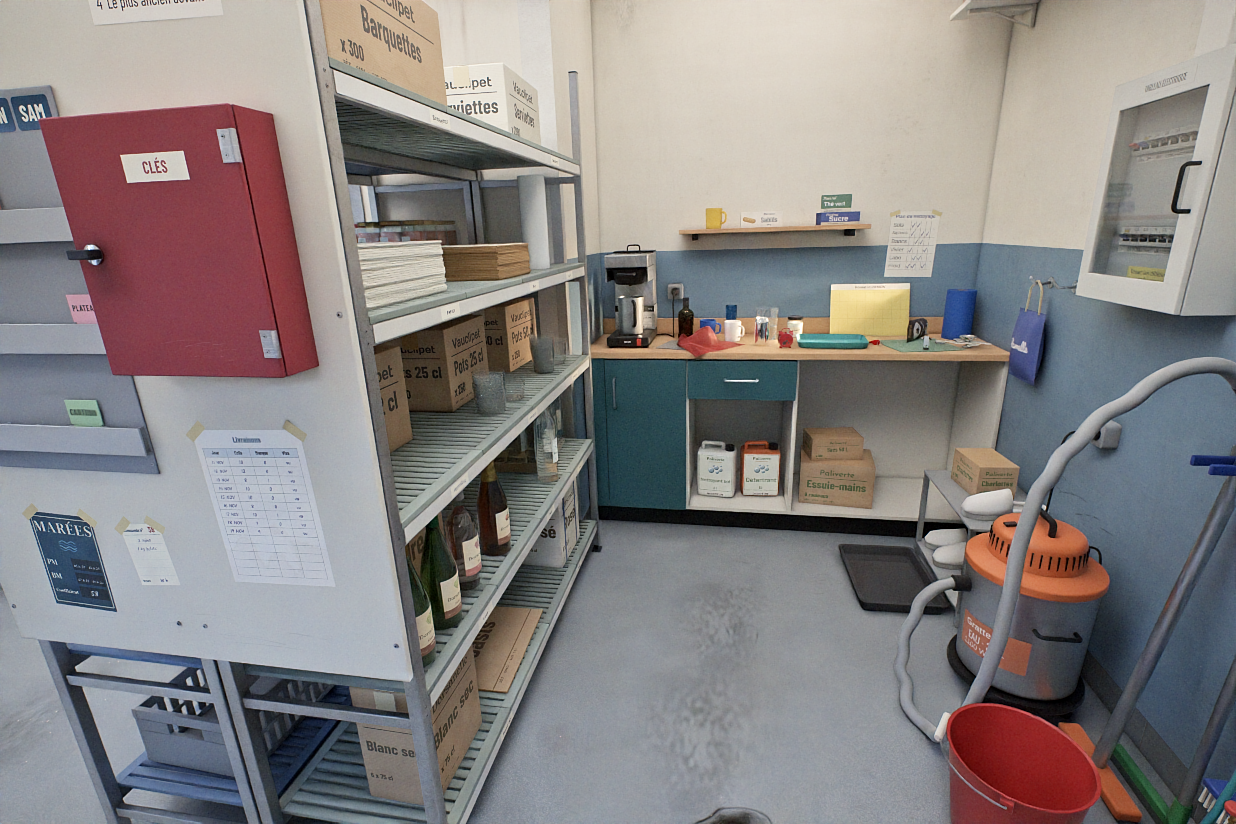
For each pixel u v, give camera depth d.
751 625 2.174
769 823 1.453
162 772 1.461
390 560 1.020
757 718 1.763
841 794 1.520
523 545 1.700
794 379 2.569
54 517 1.130
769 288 2.947
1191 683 1.443
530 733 1.736
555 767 1.624
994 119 2.571
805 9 2.576
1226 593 1.349
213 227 0.802
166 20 0.810
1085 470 1.890
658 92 2.776
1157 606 1.563
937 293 2.816
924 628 2.127
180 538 1.089
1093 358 1.862
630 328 2.786
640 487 2.855
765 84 2.688
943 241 2.746
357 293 0.914
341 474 0.981
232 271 0.816
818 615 2.217
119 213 0.821
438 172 2.010
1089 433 1.284
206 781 1.433
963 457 2.297
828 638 2.092
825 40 2.597
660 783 1.567
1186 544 1.469
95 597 1.175
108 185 0.812
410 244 1.166
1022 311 2.229
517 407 1.735
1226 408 1.361
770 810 1.485
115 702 1.906
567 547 2.343
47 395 1.038
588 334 2.415
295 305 0.873
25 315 0.996
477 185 2.317
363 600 1.054
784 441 2.979
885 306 2.840
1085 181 1.927
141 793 1.587
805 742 1.676
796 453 3.160
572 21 2.431
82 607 1.192
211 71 0.820
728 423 3.178
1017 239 2.377
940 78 2.562
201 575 1.107
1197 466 1.441
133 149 0.789
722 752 1.653
